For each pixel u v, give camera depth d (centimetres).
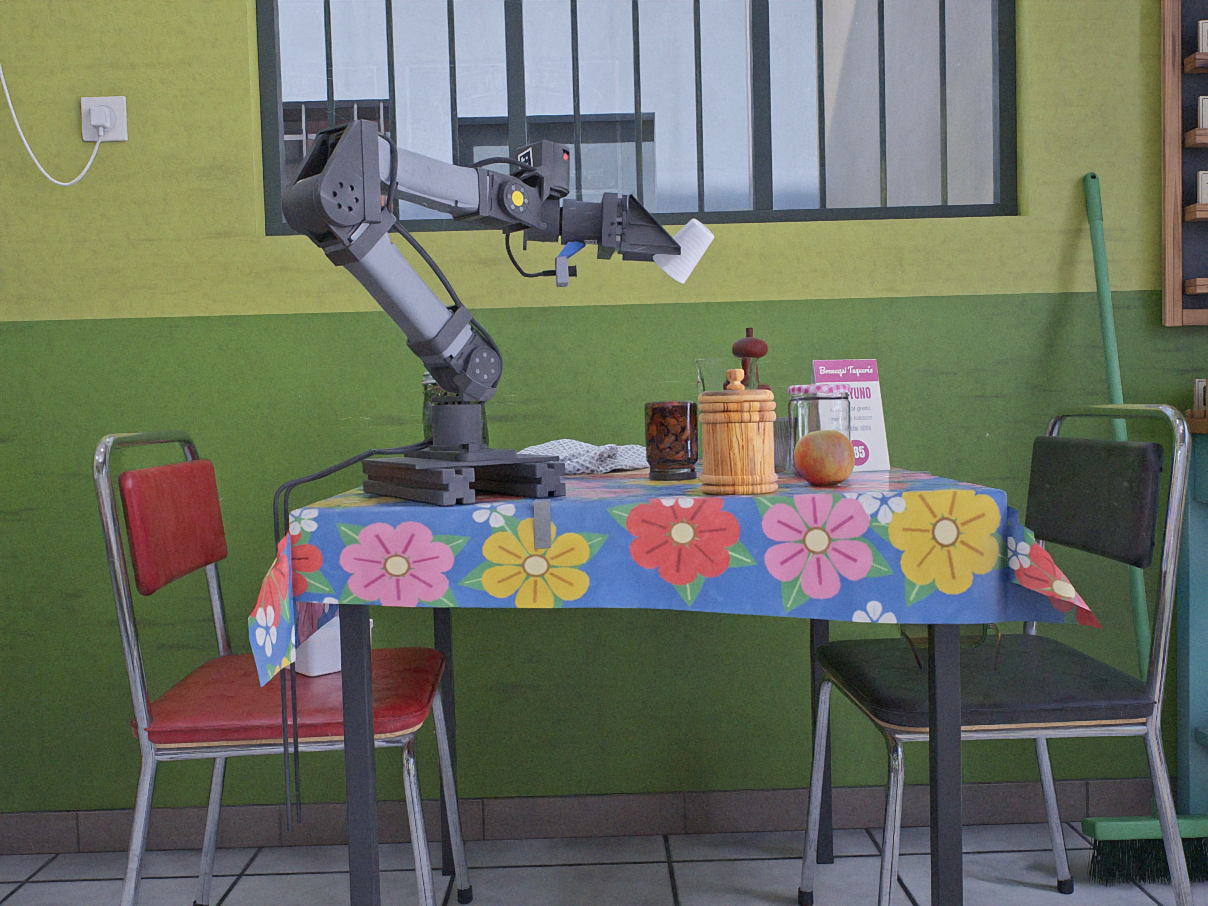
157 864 201.8
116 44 201.6
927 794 208.8
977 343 205.5
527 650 207.6
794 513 117.3
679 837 207.5
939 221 204.5
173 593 206.5
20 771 207.8
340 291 204.1
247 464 205.4
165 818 207.7
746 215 209.6
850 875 189.0
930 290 205.1
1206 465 197.9
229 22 201.6
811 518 117.3
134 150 202.6
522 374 205.1
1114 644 208.5
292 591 117.3
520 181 133.4
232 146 202.7
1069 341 205.7
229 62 202.0
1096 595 208.0
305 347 204.5
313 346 204.5
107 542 138.4
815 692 192.3
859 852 198.4
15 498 205.4
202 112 202.4
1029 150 204.0
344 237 117.0
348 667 121.8
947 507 117.4
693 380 205.4
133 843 139.9
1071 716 138.2
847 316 205.1
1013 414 206.2
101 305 203.9
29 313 203.8
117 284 203.7
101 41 201.6
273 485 205.7
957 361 205.7
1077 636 208.4
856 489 123.1
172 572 151.2
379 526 117.0
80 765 207.9
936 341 205.4
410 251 203.9
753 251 204.5
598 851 202.1
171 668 207.1
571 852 202.0
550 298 204.5
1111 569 207.8
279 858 203.0
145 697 140.0
